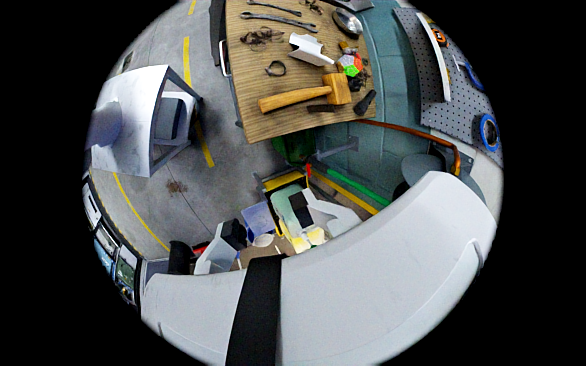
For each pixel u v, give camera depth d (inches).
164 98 16.26
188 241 44.22
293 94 10.57
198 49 20.03
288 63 9.87
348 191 34.79
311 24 7.78
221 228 2.96
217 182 43.21
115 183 16.50
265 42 7.58
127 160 7.22
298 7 5.87
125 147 6.50
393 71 11.65
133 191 24.11
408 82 10.59
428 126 10.63
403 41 6.19
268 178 44.36
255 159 47.14
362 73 14.14
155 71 5.39
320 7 6.32
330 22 8.31
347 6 5.99
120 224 18.90
